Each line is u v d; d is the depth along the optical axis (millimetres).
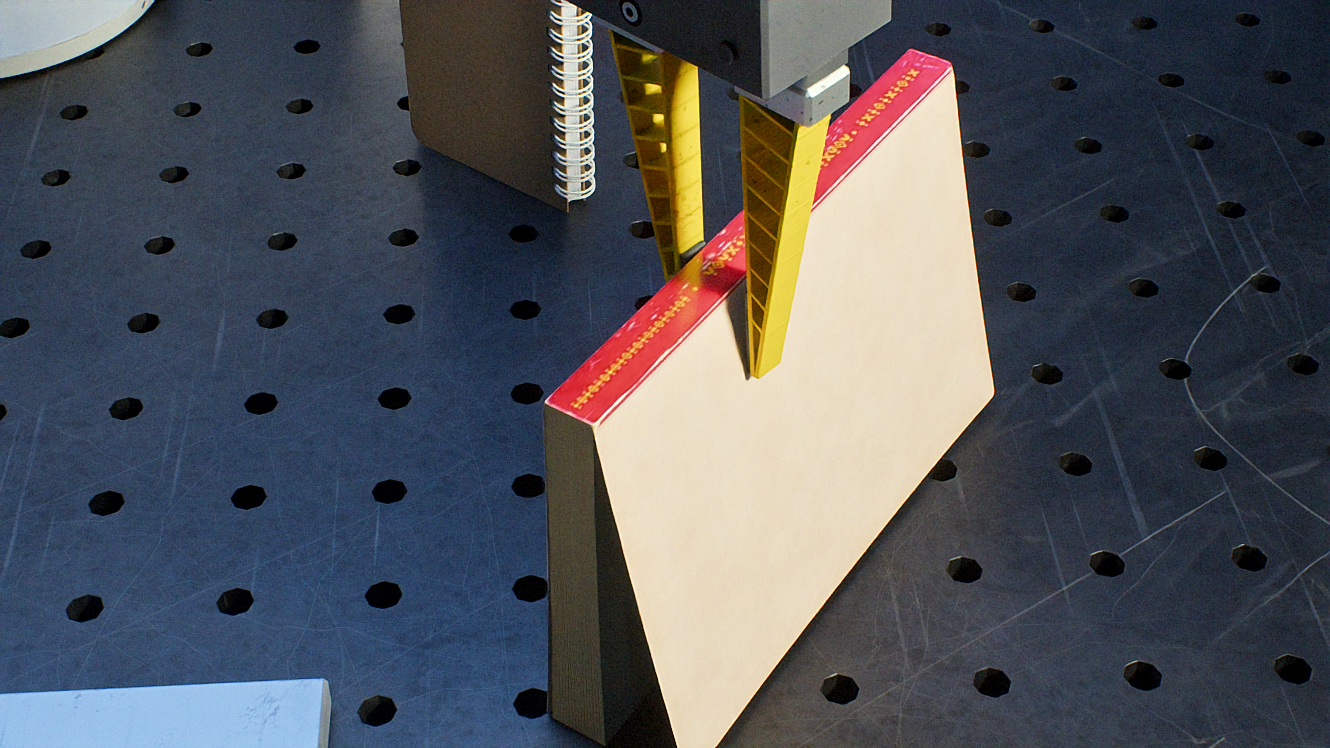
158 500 705
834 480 656
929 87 657
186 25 942
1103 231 828
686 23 494
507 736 628
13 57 894
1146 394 752
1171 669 651
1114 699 641
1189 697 642
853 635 660
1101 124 887
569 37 773
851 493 668
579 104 809
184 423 735
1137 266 810
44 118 883
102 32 918
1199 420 741
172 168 857
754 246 557
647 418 555
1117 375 760
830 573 666
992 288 799
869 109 647
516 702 641
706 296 574
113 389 749
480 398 747
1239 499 710
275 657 651
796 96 504
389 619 664
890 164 645
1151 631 663
